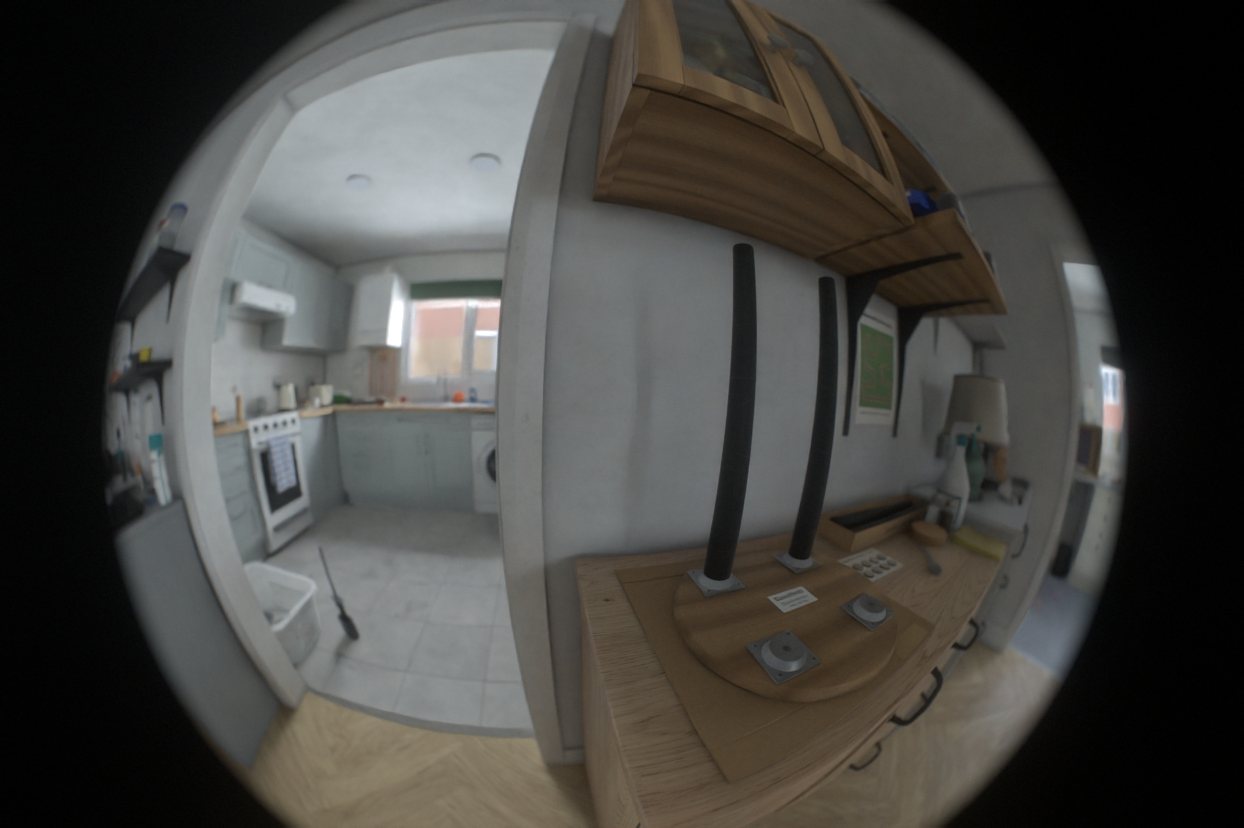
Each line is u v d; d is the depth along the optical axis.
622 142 0.256
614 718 0.189
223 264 0.259
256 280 0.939
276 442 1.200
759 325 0.487
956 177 0.488
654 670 0.247
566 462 0.453
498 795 0.416
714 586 0.342
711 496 0.516
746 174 0.286
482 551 1.869
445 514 2.352
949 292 0.368
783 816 0.294
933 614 0.227
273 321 1.343
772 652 0.217
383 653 0.852
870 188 0.223
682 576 0.414
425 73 0.477
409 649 0.929
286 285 1.287
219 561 0.304
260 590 0.710
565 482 0.458
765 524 0.556
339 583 1.174
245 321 1.078
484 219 1.984
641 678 0.236
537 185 0.363
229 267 0.633
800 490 0.564
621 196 0.381
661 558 0.472
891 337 0.579
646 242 0.425
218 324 0.687
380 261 2.326
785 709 0.174
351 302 2.322
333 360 2.364
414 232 1.974
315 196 0.987
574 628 0.503
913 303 0.508
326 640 0.769
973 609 0.191
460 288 2.583
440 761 0.478
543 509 0.457
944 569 0.313
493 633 1.158
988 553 0.286
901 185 0.229
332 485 1.964
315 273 1.612
